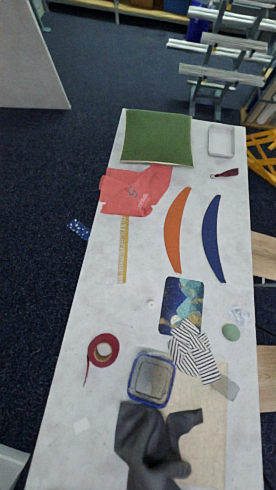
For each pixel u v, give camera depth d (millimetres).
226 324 678
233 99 2242
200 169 918
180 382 623
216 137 990
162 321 679
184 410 598
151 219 811
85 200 1657
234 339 642
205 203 857
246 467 566
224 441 581
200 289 726
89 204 1647
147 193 824
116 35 2479
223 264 769
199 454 567
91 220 1600
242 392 628
